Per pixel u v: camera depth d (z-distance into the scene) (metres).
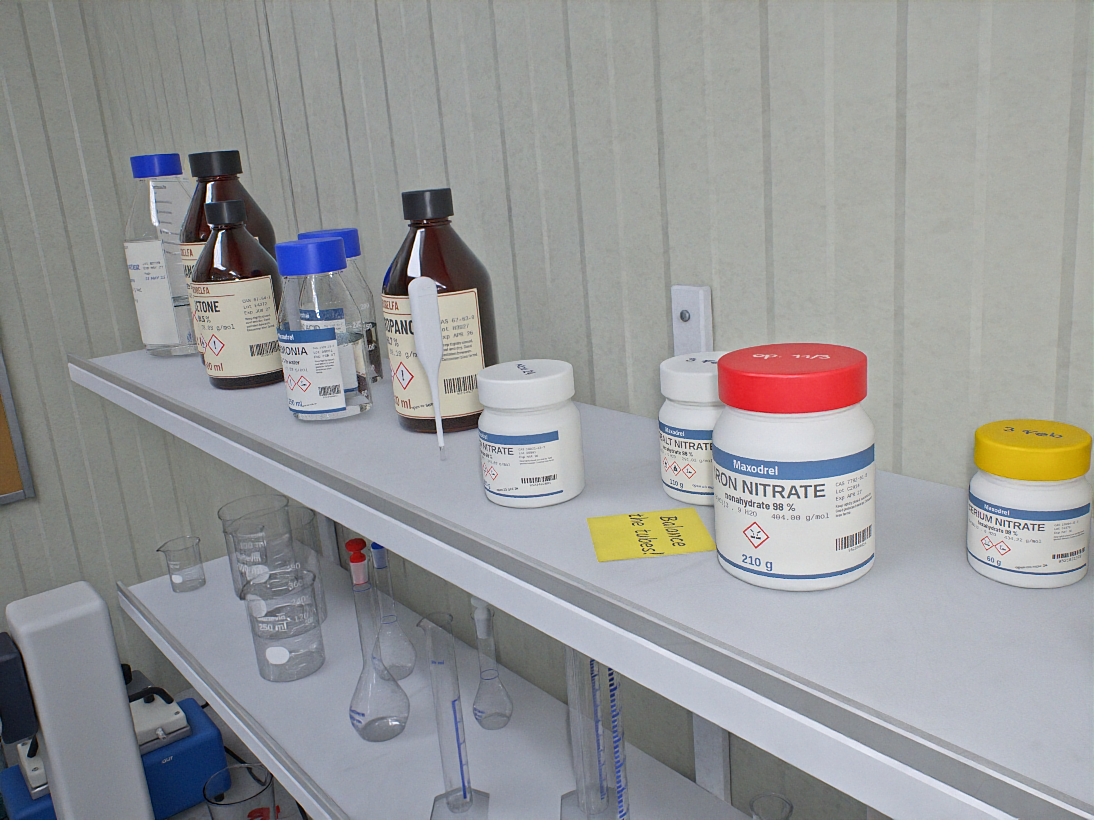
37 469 1.648
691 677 0.375
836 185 0.563
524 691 0.924
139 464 1.753
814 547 0.414
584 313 0.770
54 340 1.634
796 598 0.419
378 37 0.918
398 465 0.653
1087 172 0.455
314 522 1.327
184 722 1.479
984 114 0.487
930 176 0.517
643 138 0.676
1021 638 0.372
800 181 0.582
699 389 0.515
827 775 0.329
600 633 0.416
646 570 0.459
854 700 0.320
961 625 0.385
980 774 0.283
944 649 0.369
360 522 0.588
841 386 0.403
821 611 0.406
